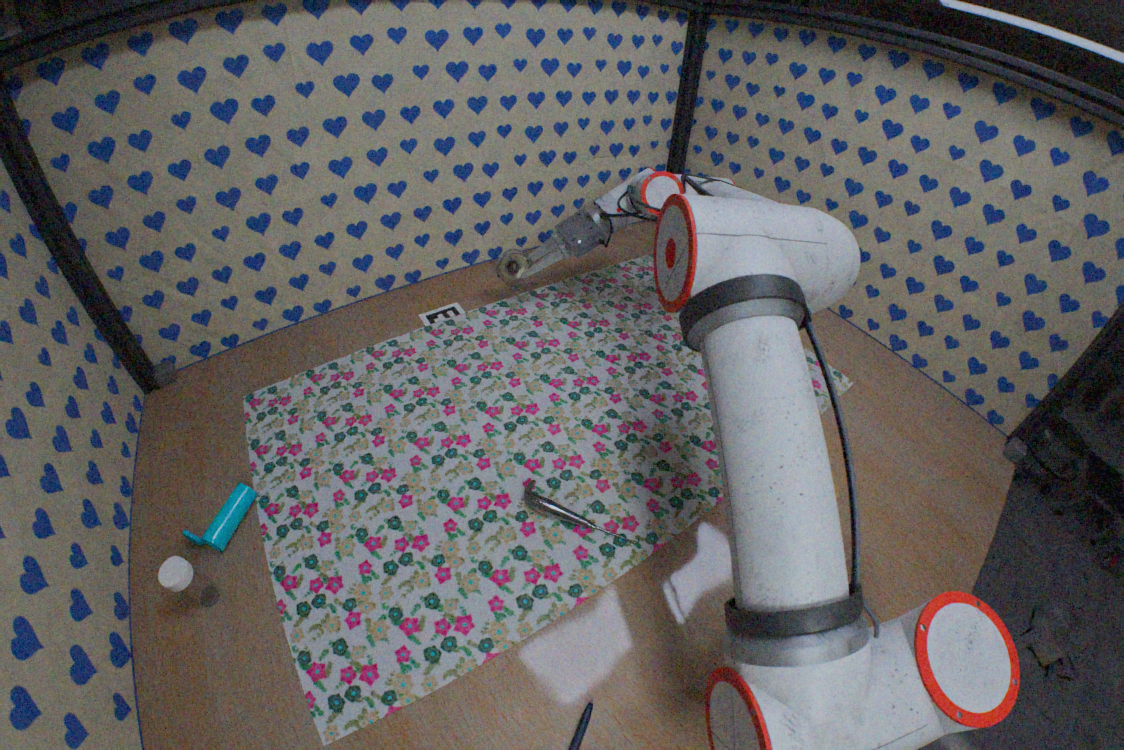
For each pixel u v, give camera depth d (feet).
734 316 1.097
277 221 2.303
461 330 2.789
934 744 2.724
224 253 2.191
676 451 2.147
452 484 1.938
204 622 1.304
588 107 3.107
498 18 2.288
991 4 4.460
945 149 2.042
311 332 2.725
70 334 1.484
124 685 0.982
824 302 1.262
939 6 5.923
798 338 1.098
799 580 0.847
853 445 2.215
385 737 1.137
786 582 0.858
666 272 1.359
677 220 1.227
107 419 1.649
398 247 2.948
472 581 1.605
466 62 2.380
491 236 3.374
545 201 3.464
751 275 1.076
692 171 3.907
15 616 0.668
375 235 2.784
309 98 1.986
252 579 1.484
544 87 2.798
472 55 2.370
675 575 1.670
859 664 0.741
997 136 1.739
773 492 0.936
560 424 2.246
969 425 2.357
